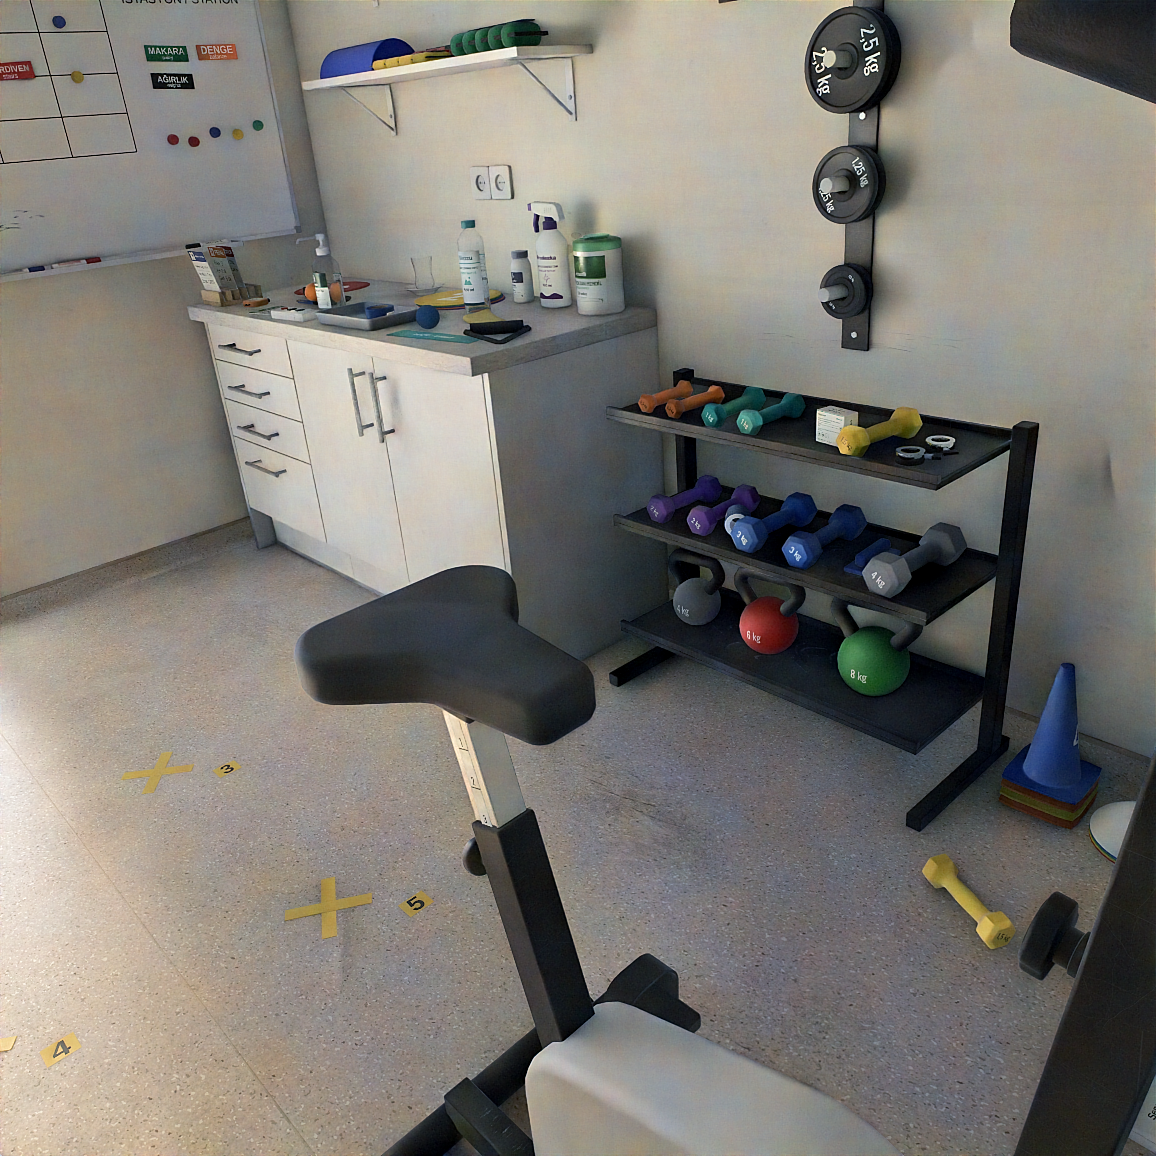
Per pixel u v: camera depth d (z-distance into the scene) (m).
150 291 2.936
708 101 2.008
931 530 1.806
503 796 0.917
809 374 2.053
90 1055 1.487
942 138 1.689
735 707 2.202
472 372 1.991
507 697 0.783
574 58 2.229
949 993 1.466
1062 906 0.522
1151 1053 0.485
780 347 2.084
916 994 1.469
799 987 1.497
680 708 2.216
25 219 2.660
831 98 1.735
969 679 1.933
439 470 2.282
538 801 1.955
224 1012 1.541
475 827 0.937
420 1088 1.392
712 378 2.251
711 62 1.972
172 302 2.987
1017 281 1.679
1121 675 1.780
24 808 2.070
